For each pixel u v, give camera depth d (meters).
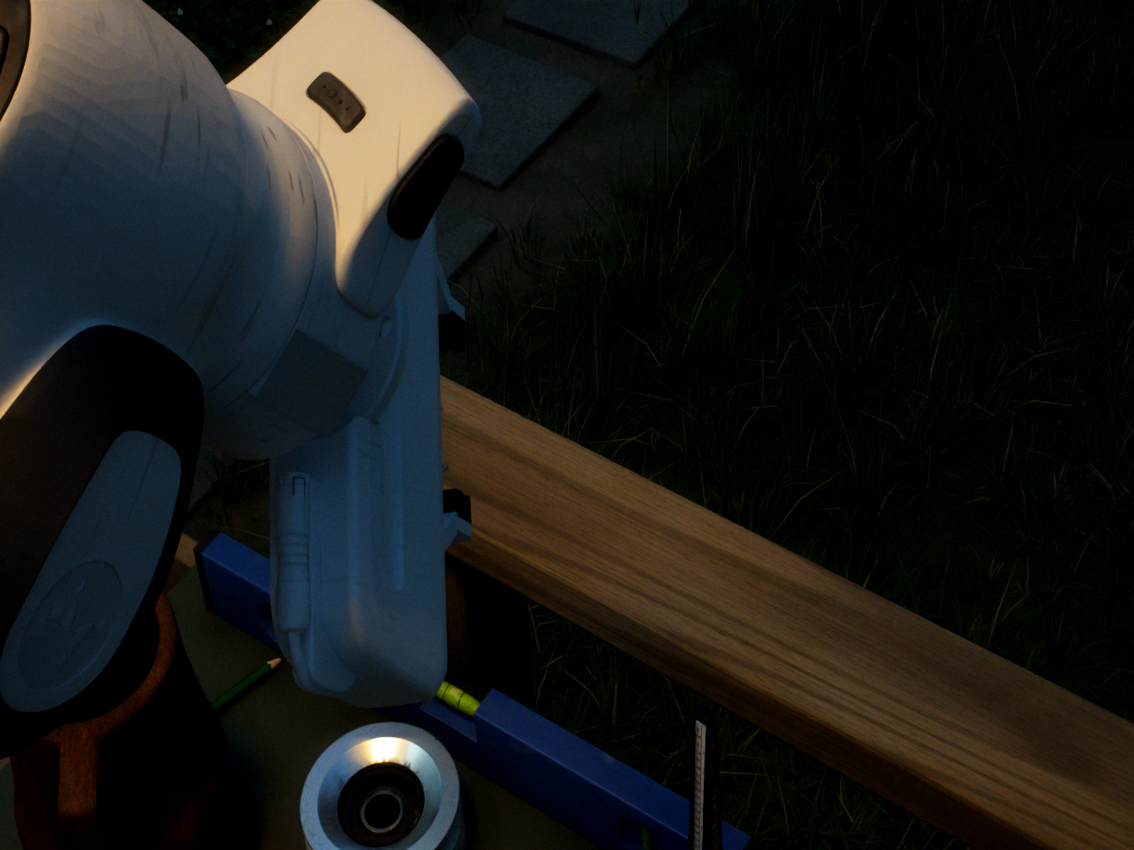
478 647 1.153
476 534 1.048
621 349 3.351
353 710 1.169
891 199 3.594
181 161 0.439
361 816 1.077
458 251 3.590
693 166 3.600
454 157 0.537
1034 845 0.884
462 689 1.170
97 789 0.925
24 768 0.975
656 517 1.043
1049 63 3.977
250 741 1.157
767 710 0.961
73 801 0.918
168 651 0.976
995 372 3.253
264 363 0.498
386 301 0.537
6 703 0.439
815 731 0.945
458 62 4.100
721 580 1.007
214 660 1.205
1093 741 0.918
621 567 1.018
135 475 0.445
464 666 1.153
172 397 0.453
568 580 1.016
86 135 0.409
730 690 0.973
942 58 3.906
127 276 0.435
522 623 1.199
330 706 1.173
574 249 3.606
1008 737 0.922
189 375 0.466
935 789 0.909
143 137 0.425
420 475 0.616
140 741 0.965
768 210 3.650
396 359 0.581
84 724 0.948
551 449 1.087
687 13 4.229
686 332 3.373
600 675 2.777
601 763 1.063
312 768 1.088
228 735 1.161
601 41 4.141
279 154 0.498
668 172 3.649
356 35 0.541
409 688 0.595
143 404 0.440
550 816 1.104
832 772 2.676
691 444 3.148
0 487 0.418
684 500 1.051
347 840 1.056
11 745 0.453
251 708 1.175
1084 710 0.931
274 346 0.497
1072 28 3.959
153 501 0.454
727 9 4.200
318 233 0.504
